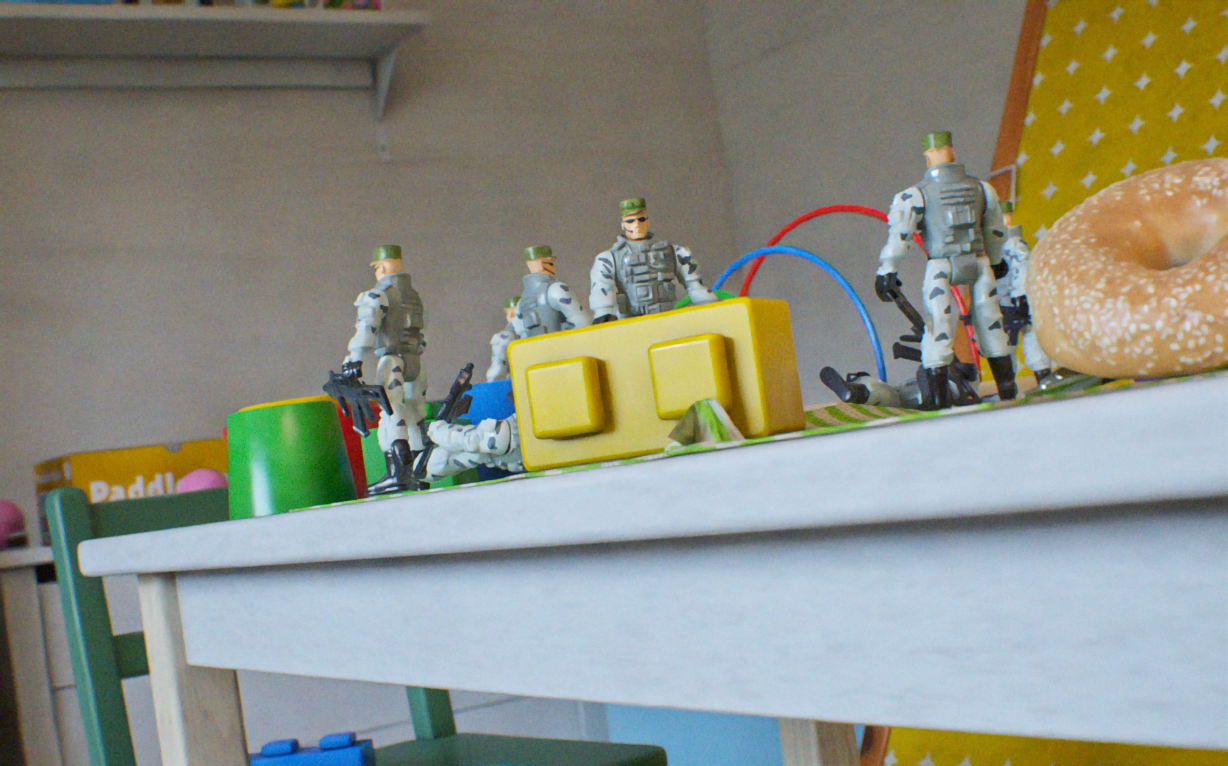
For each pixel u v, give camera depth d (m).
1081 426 0.265
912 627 0.358
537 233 2.766
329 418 0.711
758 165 2.922
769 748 1.719
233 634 0.735
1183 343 0.380
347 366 0.613
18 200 2.312
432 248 2.657
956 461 0.290
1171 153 1.385
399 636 0.584
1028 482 0.276
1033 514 0.325
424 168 2.666
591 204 2.830
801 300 2.857
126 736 1.117
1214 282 0.379
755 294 2.964
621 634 0.459
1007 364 0.568
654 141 2.918
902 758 1.364
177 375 2.407
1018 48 1.620
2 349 2.276
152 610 0.804
